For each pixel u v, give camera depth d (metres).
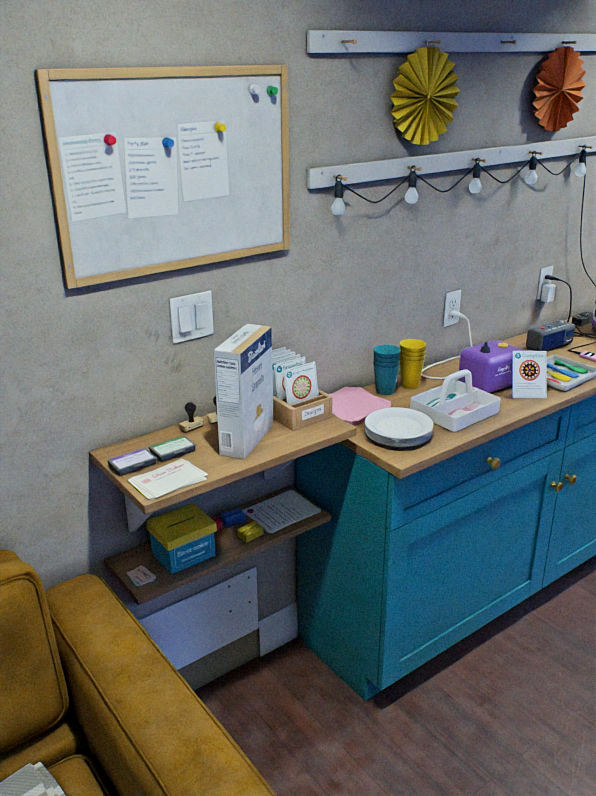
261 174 1.832
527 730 2.173
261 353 1.781
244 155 1.786
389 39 1.921
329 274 2.085
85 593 1.775
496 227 2.453
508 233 2.500
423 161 2.135
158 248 1.731
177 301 1.815
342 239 2.071
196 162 1.715
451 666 2.399
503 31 2.176
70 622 1.692
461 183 2.283
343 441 2.010
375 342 2.289
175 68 1.606
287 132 1.829
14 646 1.522
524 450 2.228
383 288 2.232
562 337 2.570
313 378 1.953
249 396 1.746
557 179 2.563
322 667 2.398
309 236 1.998
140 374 1.826
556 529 2.505
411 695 2.292
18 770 1.534
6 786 1.494
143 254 1.713
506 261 2.544
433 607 2.214
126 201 1.646
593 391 2.293
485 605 2.402
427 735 2.158
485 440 2.025
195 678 2.299
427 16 1.990
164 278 1.778
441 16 2.019
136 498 1.620
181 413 1.939
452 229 2.328
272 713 2.232
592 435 2.437
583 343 2.626
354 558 2.114
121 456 1.753
